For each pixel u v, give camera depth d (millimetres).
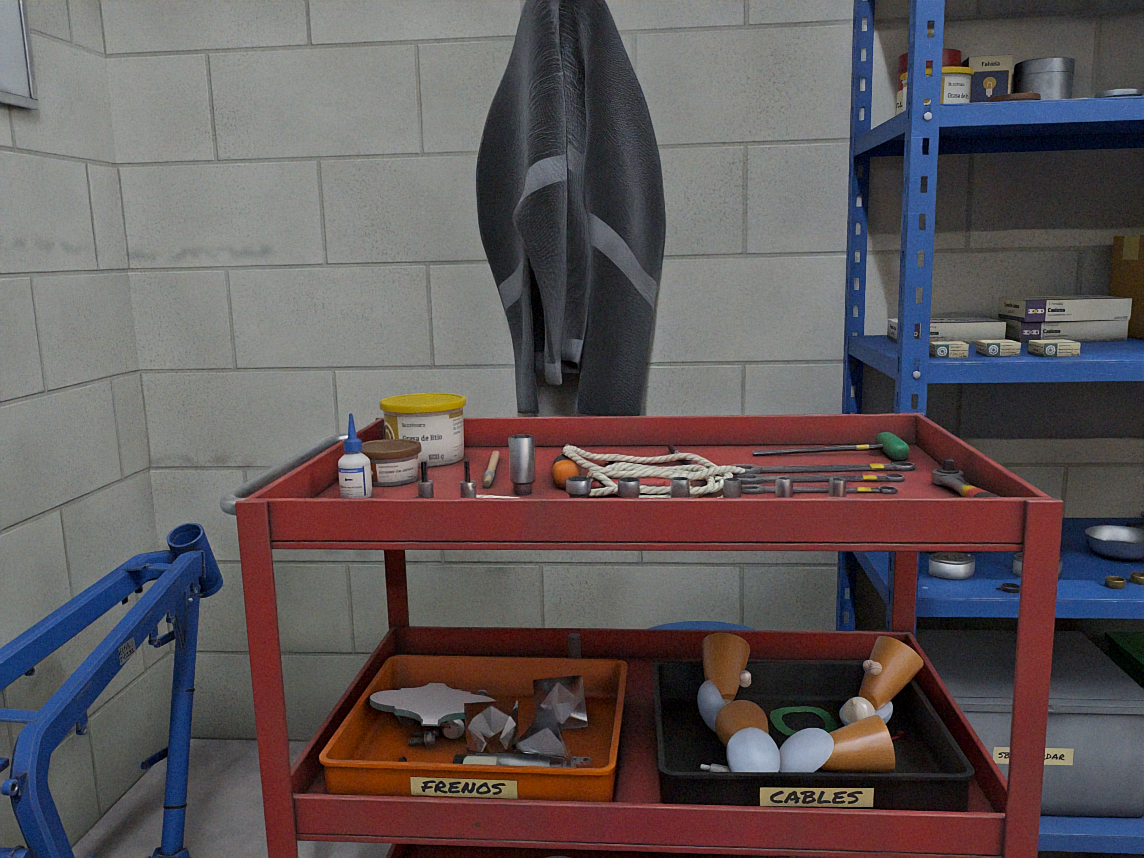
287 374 1919
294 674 2043
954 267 1767
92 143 1791
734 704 1072
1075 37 1677
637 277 1737
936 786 942
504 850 1414
